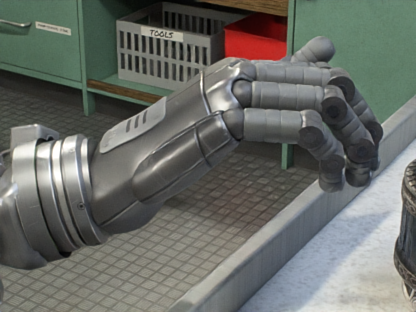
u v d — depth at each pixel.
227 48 2.756
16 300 2.024
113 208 0.453
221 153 0.435
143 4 3.122
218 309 0.507
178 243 2.252
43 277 2.109
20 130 0.571
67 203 0.456
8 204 0.455
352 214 0.640
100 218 0.457
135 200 0.452
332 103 0.443
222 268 0.519
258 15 2.900
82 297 2.035
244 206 2.430
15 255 0.463
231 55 2.756
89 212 0.458
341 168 0.443
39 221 0.454
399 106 2.364
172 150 0.439
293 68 0.464
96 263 2.166
